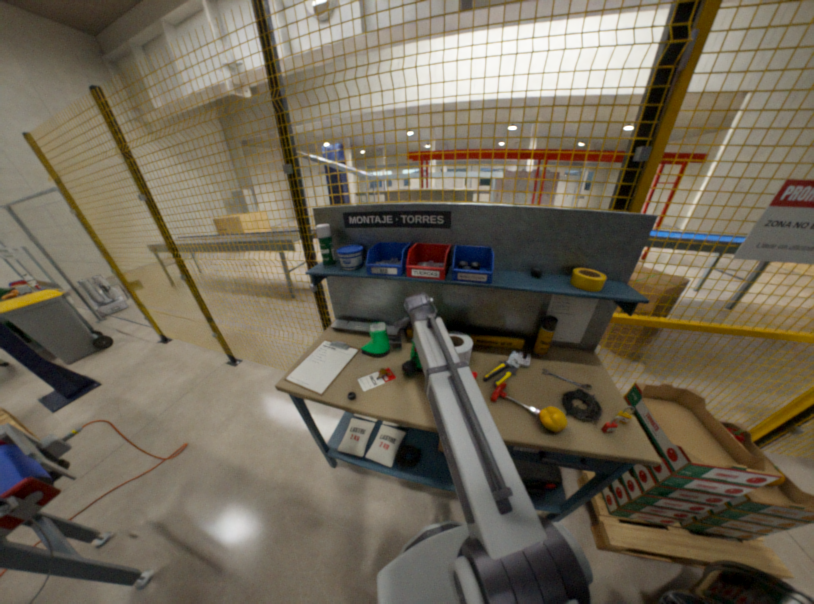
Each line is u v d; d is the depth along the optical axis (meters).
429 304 0.684
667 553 0.812
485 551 0.261
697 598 0.588
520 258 0.913
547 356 1.014
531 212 0.812
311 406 1.847
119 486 1.218
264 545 1.023
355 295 1.247
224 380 2.096
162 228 1.540
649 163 0.670
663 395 0.957
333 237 1.100
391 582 0.336
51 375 1.714
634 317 0.962
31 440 0.749
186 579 0.887
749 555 0.762
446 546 0.378
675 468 0.699
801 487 1.017
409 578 0.340
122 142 1.235
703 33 0.484
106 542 0.975
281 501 1.213
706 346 2.154
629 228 0.733
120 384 2.022
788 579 0.753
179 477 1.297
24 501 0.558
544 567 0.235
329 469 1.393
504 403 0.814
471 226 0.905
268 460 1.432
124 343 2.679
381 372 0.961
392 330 1.222
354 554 1.003
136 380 2.076
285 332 2.821
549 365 0.963
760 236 0.667
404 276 0.927
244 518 1.125
